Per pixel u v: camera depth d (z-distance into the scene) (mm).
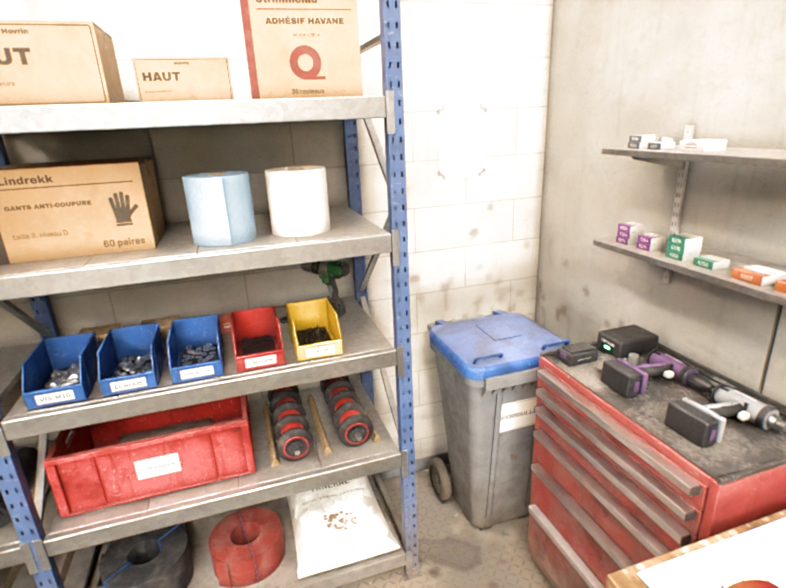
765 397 1451
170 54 1726
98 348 1620
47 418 1391
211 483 1711
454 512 2367
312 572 1868
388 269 2236
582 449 1564
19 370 1650
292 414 1861
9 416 1386
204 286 2004
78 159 1735
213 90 1420
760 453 1234
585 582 1704
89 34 1265
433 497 2466
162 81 1378
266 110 1326
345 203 2082
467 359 1908
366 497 2135
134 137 1768
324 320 1851
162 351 1665
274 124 1901
